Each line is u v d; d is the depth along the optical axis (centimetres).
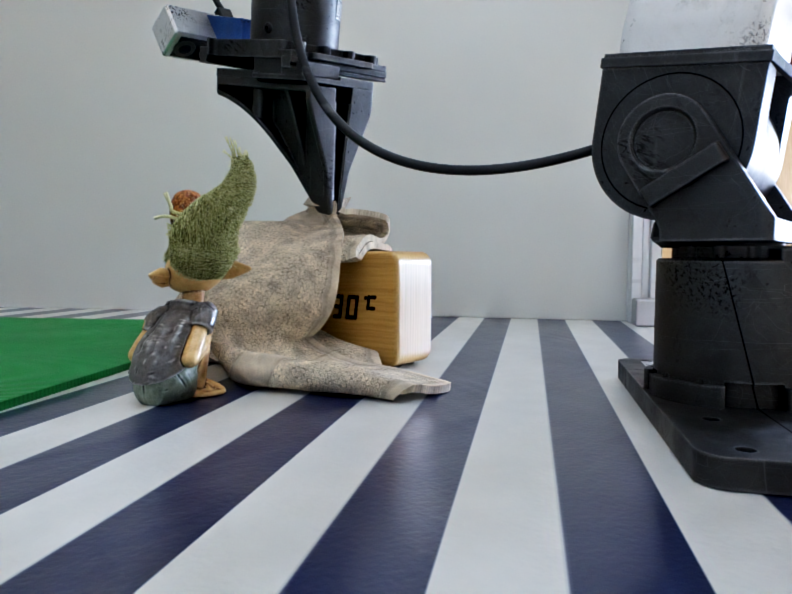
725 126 26.1
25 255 87.7
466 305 77.3
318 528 17.3
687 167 25.8
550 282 75.4
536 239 75.4
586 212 74.3
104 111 84.5
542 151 74.8
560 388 35.8
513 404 31.9
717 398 26.5
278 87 42.3
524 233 75.6
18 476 21.4
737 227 25.3
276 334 38.5
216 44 44.4
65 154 85.8
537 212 75.2
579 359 46.1
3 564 15.4
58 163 86.1
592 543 16.5
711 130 25.7
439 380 35.1
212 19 48.4
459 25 75.7
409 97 77.2
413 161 33.6
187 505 18.9
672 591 14.2
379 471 21.8
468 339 56.7
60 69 85.3
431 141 77.0
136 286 85.0
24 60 86.1
